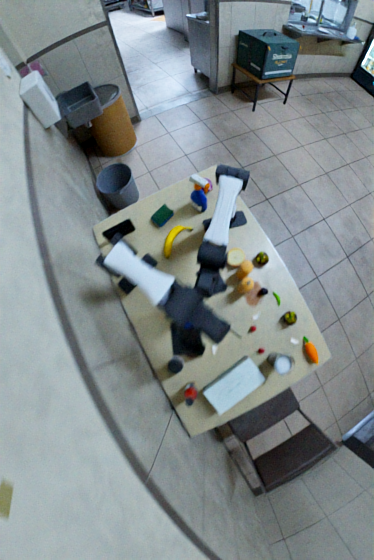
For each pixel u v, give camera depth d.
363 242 1.668
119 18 3.431
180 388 0.868
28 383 0.274
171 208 1.033
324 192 1.793
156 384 0.859
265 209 1.796
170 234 0.972
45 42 0.856
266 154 1.916
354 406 1.393
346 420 1.374
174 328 0.584
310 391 1.470
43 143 0.820
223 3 1.005
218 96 2.150
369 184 1.782
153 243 1.004
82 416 0.351
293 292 0.911
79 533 0.155
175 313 0.432
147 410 0.637
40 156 0.732
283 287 0.919
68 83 1.321
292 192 1.813
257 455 1.396
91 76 1.371
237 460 1.401
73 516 0.173
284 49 1.285
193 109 2.117
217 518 0.514
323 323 1.570
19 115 0.612
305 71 2.062
